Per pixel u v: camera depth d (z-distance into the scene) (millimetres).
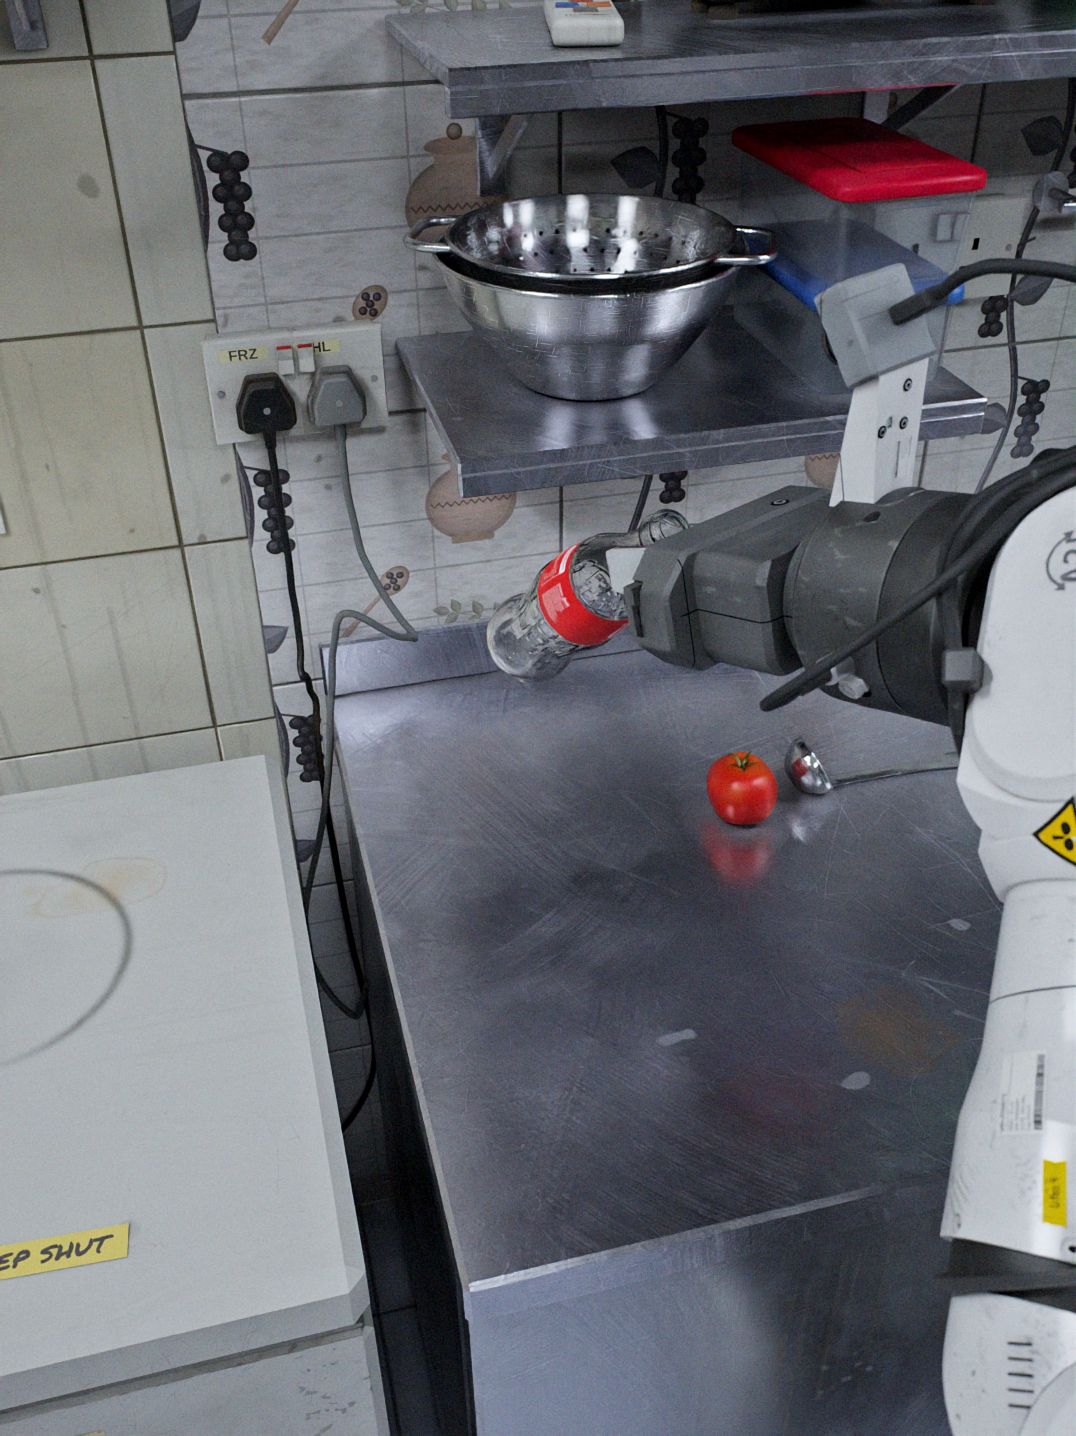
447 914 1079
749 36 930
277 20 1021
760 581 537
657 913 1076
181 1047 970
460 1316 956
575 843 1147
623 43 914
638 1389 972
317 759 1359
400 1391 1633
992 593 439
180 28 1008
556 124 1114
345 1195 877
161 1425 865
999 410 1380
